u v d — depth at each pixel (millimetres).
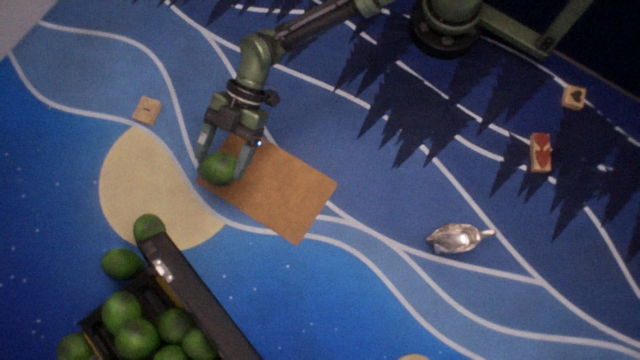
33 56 1152
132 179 1069
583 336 976
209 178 877
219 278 1011
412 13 1124
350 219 1043
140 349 783
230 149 1085
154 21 1175
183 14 1180
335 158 1080
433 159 1078
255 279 1010
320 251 1025
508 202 1051
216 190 1058
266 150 1077
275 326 985
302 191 1054
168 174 1071
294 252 1024
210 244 1030
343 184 1064
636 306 991
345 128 1098
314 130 1097
